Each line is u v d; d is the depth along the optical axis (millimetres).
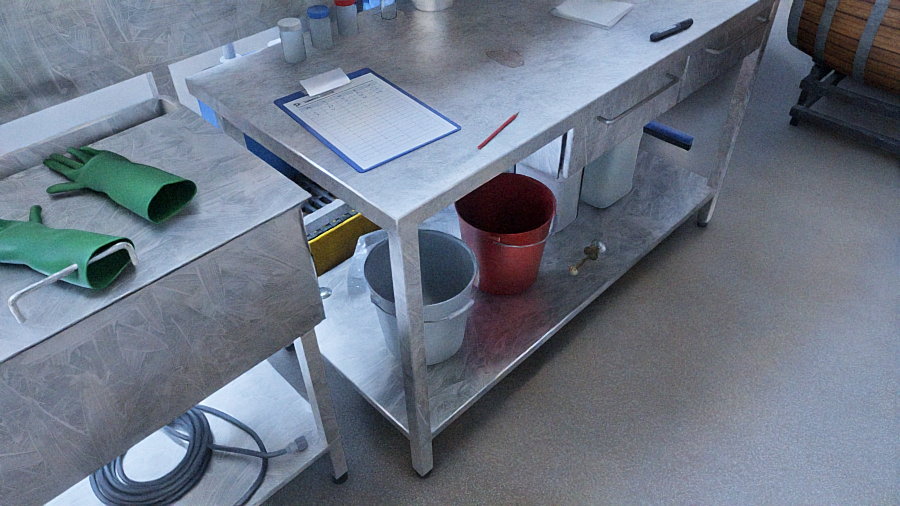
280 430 1577
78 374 941
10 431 907
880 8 2343
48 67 1256
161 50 1394
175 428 1586
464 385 1677
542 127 1239
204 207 1065
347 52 1496
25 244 939
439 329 1618
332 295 1926
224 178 1125
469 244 1819
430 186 1106
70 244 918
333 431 1534
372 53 1490
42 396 916
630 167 2179
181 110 1311
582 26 1578
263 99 1340
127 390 1018
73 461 1008
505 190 1950
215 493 1459
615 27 1570
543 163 1462
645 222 2148
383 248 1711
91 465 1037
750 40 1831
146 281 938
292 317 1211
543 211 1901
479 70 1417
